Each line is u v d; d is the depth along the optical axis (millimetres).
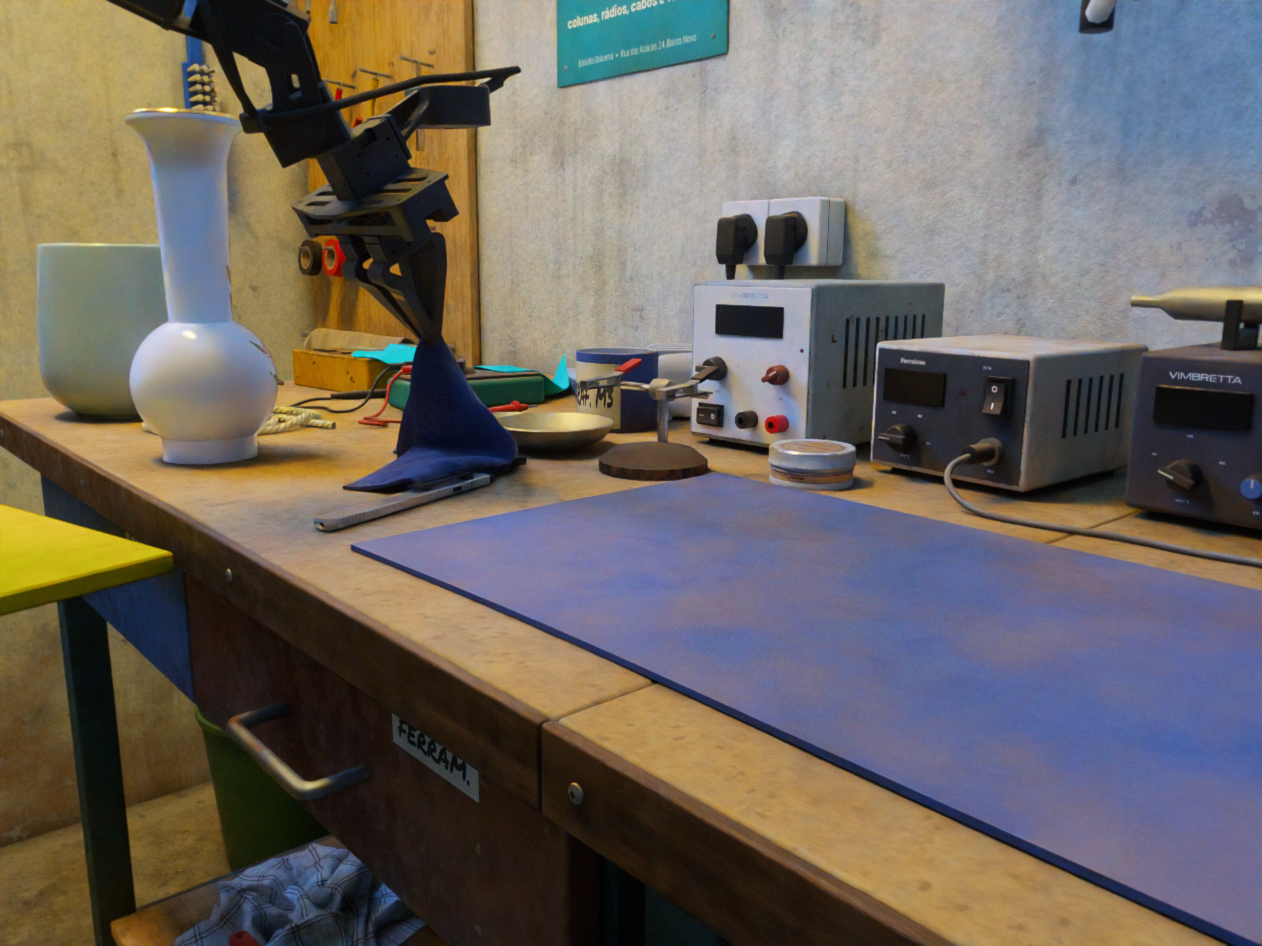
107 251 909
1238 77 731
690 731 327
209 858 1676
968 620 421
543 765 334
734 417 817
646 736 324
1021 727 324
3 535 622
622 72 1210
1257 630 414
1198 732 321
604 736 323
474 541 537
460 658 386
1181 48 756
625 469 709
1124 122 793
